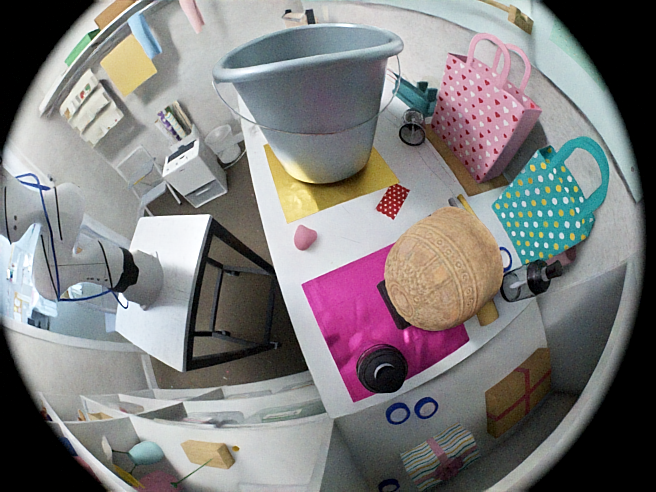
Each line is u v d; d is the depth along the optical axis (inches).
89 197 38.09
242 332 46.62
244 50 9.65
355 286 13.02
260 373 42.22
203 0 20.04
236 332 46.76
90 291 59.72
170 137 48.94
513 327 12.68
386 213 14.66
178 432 12.29
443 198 14.50
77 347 20.10
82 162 33.73
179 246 19.78
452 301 5.08
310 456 11.23
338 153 12.55
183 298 17.44
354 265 13.54
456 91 11.35
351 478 7.60
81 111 21.47
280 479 9.96
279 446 11.89
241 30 34.77
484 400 10.61
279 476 10.16
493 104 8.68
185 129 55.69
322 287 13.29
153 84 36.67
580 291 6.57
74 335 51.19
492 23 5.01
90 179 38.53
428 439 10.29
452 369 12.80
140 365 40.05
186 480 8.58
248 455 11.42
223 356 22.25
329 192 15.95
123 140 45.92
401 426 11.54
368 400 10.12
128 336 16.41
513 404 8.09
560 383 6.39
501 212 12.45
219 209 61.60
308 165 13.67
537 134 8.79
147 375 40.30
